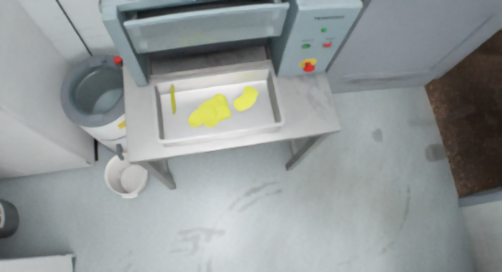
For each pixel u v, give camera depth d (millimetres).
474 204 1672
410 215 1782
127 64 921
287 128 1063
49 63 1246
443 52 1611
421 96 2029
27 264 1093
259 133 1044
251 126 1052
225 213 1723
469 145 1949
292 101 1093
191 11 847
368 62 1639
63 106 1260
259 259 1660
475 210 1681
